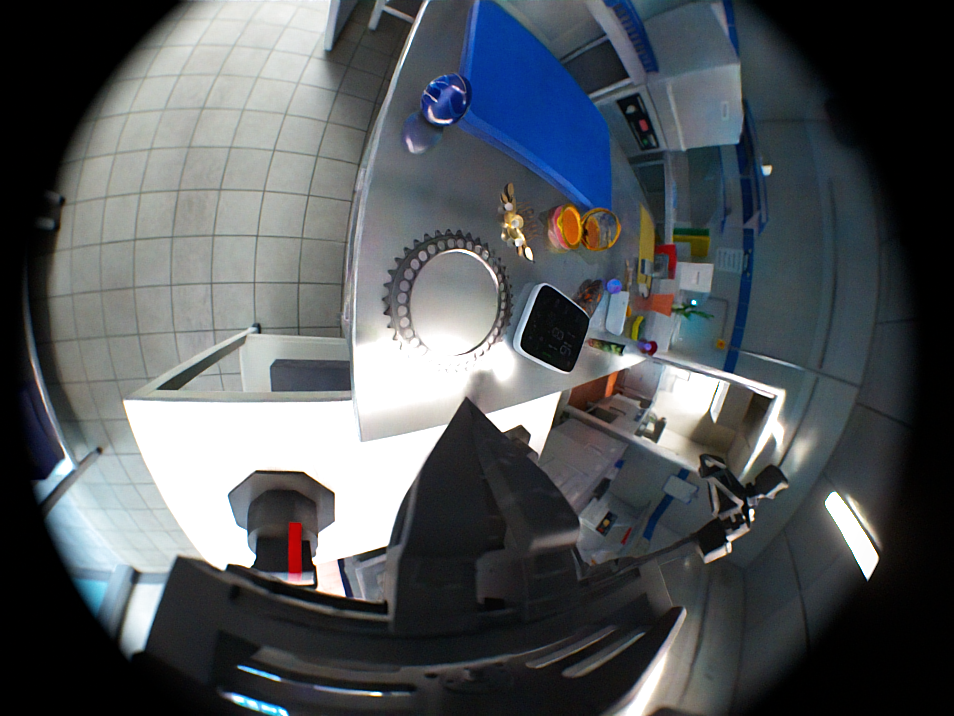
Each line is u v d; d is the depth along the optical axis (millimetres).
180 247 388
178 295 430
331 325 882
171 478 141
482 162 190
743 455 1693
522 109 177
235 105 295
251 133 400
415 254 181
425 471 53
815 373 479
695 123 540
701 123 515
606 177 327
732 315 1042
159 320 390
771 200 569
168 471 138
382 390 200
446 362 236
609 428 2035
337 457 324
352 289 170
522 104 175
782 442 659
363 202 145
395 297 182
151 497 352
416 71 114
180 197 321
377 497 394
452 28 101
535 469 69
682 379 2847
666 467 1488
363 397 190
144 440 113
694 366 1333
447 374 239
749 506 158
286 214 628
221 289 548
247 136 396
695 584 724
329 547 344
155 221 279
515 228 242
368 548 412
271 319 713
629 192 451
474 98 144
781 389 713
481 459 78
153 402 125
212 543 179
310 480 292
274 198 574
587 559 1222
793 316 618
